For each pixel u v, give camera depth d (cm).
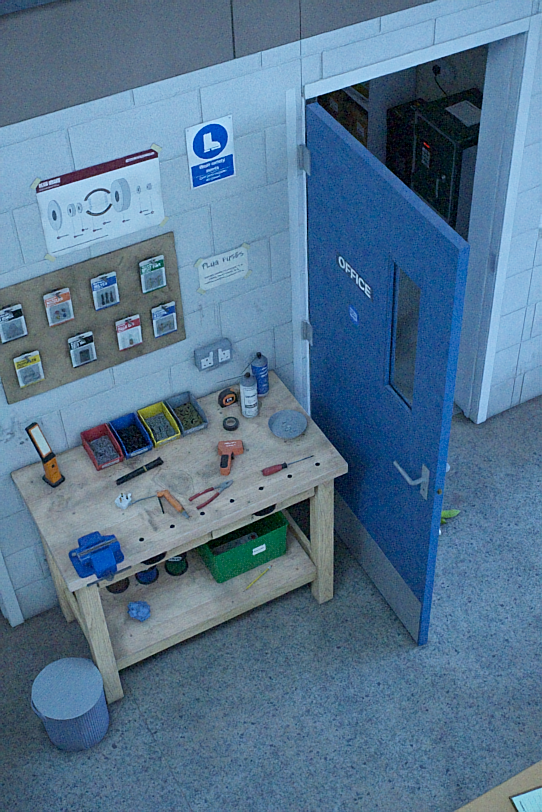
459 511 529.4
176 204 393.0
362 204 377.9
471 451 556.5
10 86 336.1
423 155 638.0
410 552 449.9
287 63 378.6
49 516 419.1
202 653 480.9
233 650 481.4
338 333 436.3
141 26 344.4
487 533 520.9
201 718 459.6
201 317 432.4
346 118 729.2
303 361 476.7
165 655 480.7
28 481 431.4
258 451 438.7
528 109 446.2
